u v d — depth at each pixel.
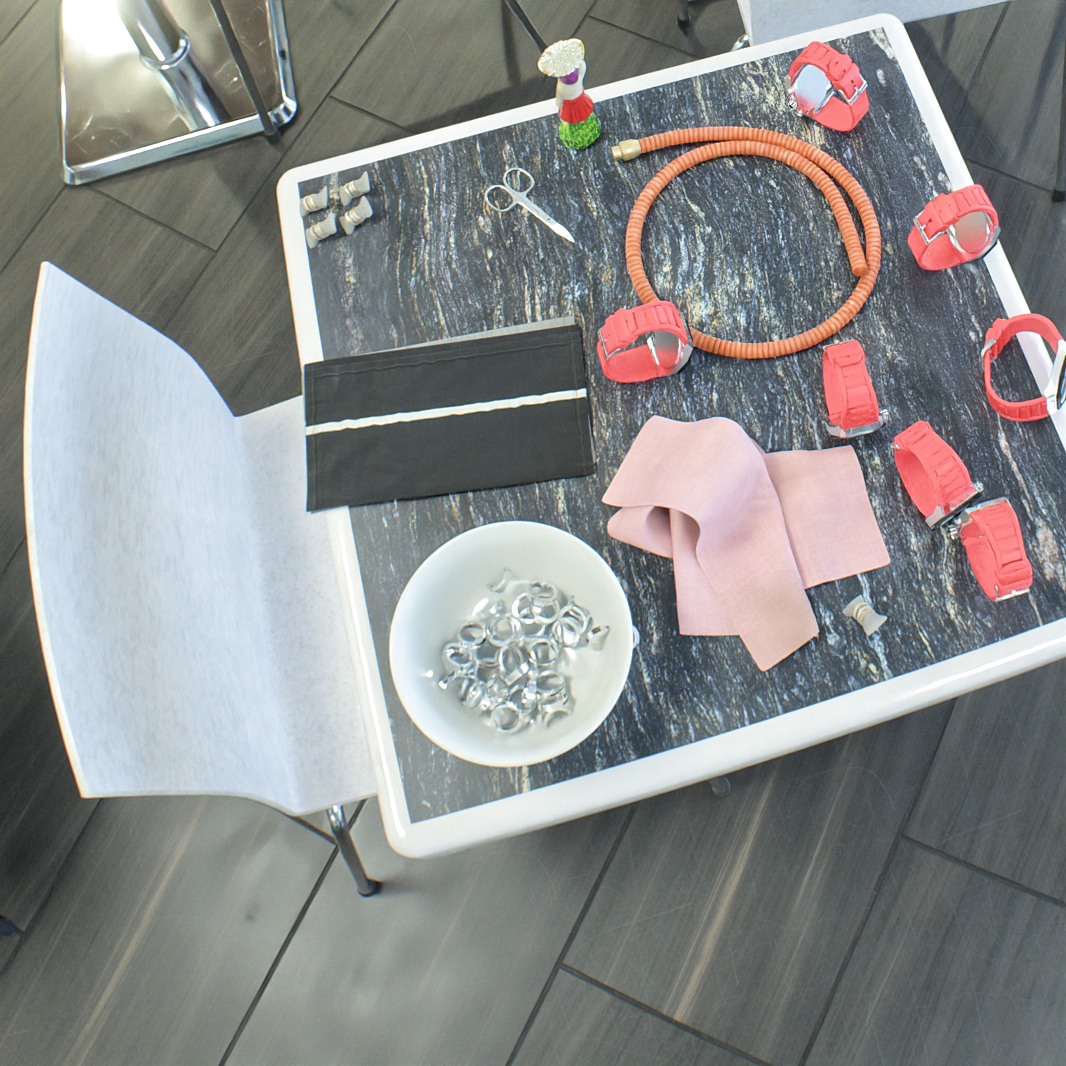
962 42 2.192
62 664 0.918
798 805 1.581
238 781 1.038
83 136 2.043
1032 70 2.165
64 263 1.955
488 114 2.108
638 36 2.192
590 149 1.179
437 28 2.195
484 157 1.173
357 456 1.023
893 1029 1.441
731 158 1.176
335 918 1.490
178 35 2.106
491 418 1.042
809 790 1.591
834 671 0.948
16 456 1.789
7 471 1.776
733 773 1.601
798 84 1.177
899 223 1.144
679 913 1.510
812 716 0.932
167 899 1.488
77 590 0.979
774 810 1.578
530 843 1.549
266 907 1.492
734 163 1.173
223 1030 1.410
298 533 1.317
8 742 1.577
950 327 1.094
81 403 1.078
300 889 1.506
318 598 1.282
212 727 1.050
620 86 1.215
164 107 2.074
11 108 2.103
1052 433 1.047
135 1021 1.407
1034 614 0.971
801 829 1.566
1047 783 1.596
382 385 1.055
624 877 1.531
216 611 1.165
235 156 2.061
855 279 1.116
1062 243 2.001
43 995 1.413
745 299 1.105
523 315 1.095
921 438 0.967
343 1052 1.406
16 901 1.471
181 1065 1.384
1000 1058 1.422
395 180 1.160
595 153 1.177
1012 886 1.531
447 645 0.916
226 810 1.552
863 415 0.994
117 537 1.058
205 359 1.879
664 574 0.985
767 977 1.472
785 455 1.026
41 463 1.004
